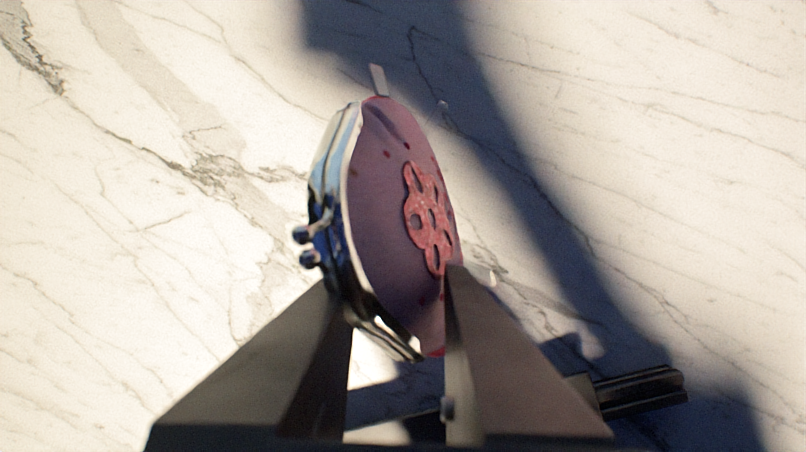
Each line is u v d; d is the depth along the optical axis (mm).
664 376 307
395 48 343
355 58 344
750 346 324
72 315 348
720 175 329
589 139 334
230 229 344
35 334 349
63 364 347
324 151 143
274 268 342
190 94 349
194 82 350
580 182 333
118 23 354
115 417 344
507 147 337
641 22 335
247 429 71
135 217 348
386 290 142
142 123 350
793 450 320
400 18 344
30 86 356
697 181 329
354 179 142
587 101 335
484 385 84
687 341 326
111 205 349
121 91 352
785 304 324
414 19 343
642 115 333
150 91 351
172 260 346
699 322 326
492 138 337
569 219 333
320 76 345
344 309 136
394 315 147
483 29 340
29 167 354
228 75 348
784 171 327
